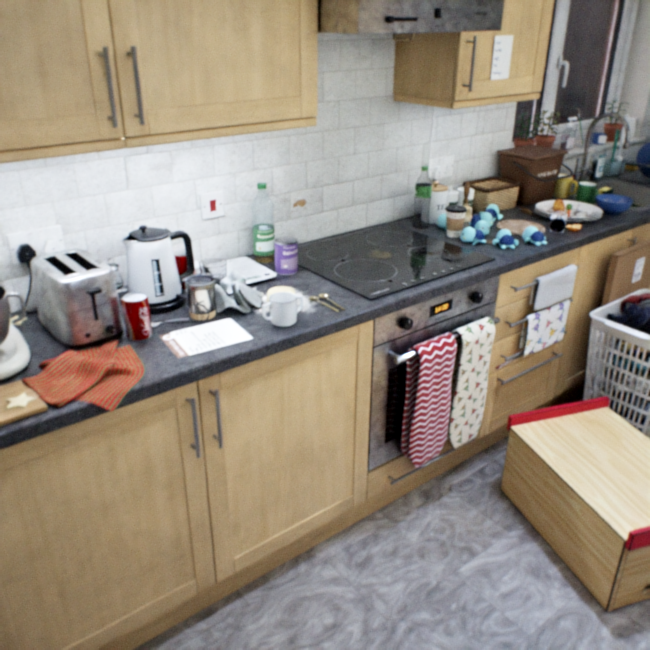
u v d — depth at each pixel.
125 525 1.661
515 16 2.300
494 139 2.940
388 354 2.060
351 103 2.374
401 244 2.424
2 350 1.600
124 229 2.005
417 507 2.465
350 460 2.143
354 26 1.711
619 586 1.996
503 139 2.979
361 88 2.378
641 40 3.584
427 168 2.532
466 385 2.256
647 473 2.183
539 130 3.405
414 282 2.084
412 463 2.368
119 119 1.569
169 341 1.721
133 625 1.792
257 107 1.789
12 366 1.541
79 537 1.586
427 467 2.561
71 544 1.579
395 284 2.068
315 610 2.040
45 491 1.485
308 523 2.114
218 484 1.805
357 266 2.214
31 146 1.470
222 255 2.258
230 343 1.711
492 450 2.786
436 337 2.119
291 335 1.757
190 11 1.590
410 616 2.020
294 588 2.118
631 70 3.669
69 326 1.646
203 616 2.019
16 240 1.811
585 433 2.390
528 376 2.685
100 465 1.552
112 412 1.516
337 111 2.348
